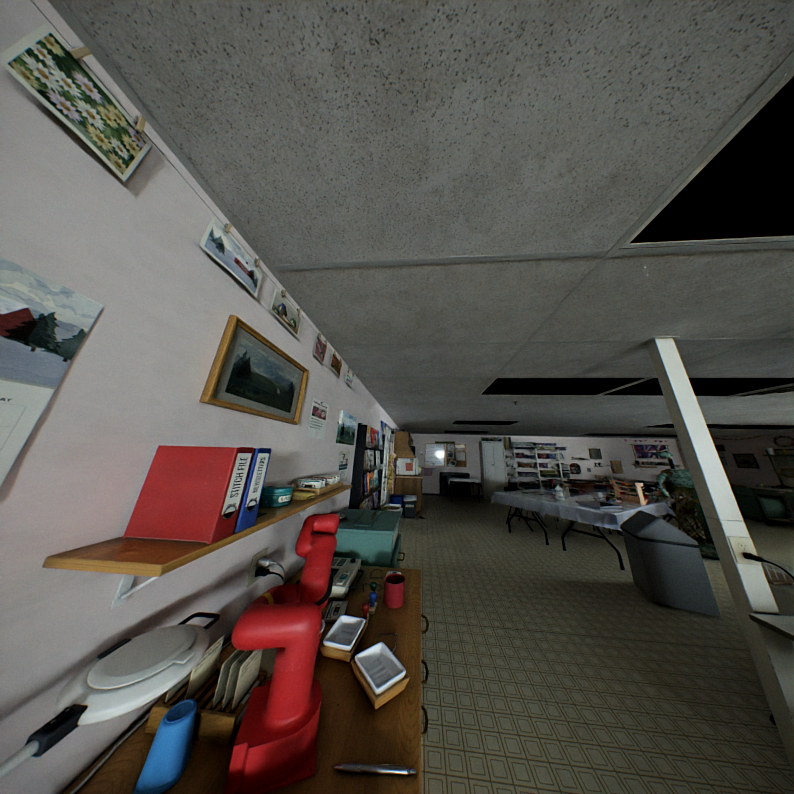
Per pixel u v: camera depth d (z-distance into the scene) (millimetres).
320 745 438
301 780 390
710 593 1720
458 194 588
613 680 1182
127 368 448
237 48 384
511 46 375
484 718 994
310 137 490
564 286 892
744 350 1352
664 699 1095
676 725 988
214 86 425
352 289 941
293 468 1038
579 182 556
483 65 394
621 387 2093
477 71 400
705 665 1285
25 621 337
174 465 473
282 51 385
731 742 933
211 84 422
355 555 1211
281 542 959
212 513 435
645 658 1320
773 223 640
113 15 358
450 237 705
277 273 863
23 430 330
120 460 440
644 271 811
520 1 338
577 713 1024
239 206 632
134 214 454
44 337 348
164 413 514
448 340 1334
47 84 336
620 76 401
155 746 388
